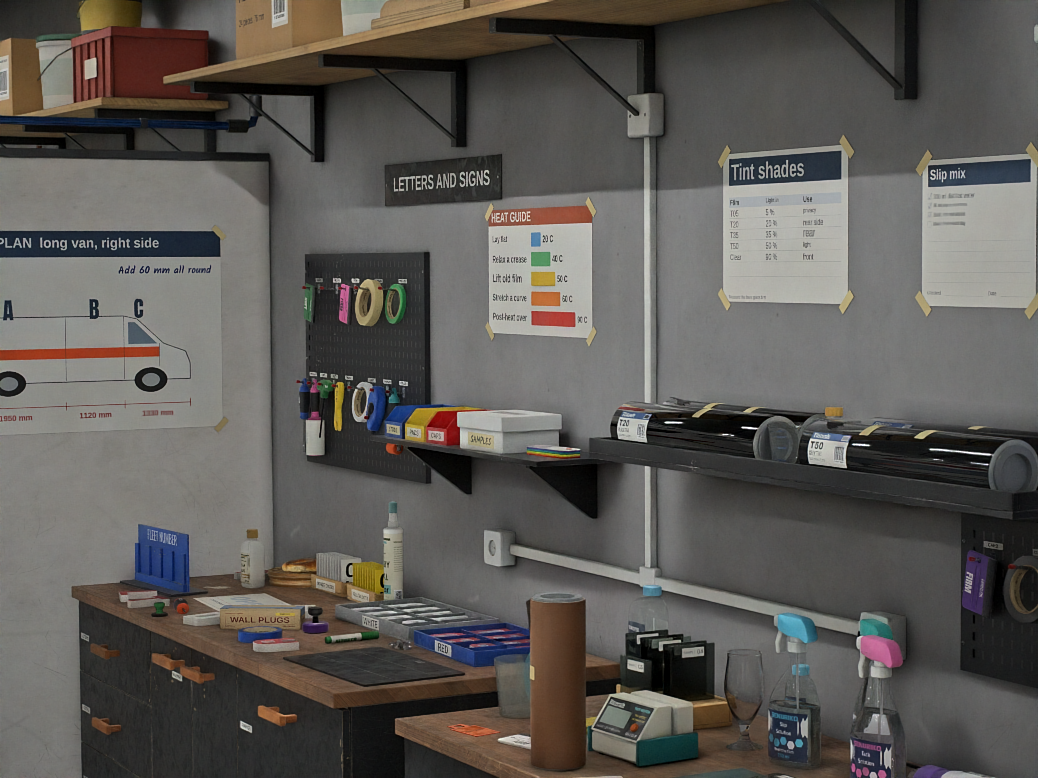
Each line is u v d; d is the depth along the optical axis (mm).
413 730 4394
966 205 3895
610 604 5012
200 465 6629
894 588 4109
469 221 5555
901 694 4102
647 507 4826
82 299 6430
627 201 4891
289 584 6146
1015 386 3800
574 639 3982
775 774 3960
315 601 5890
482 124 5477
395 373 5924
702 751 4150
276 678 4893
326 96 6300
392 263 5918
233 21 6904
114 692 5956
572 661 3982
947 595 3977
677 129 4704
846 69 4185
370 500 6129
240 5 5918
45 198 6364
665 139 4747
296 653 5104
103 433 6481
